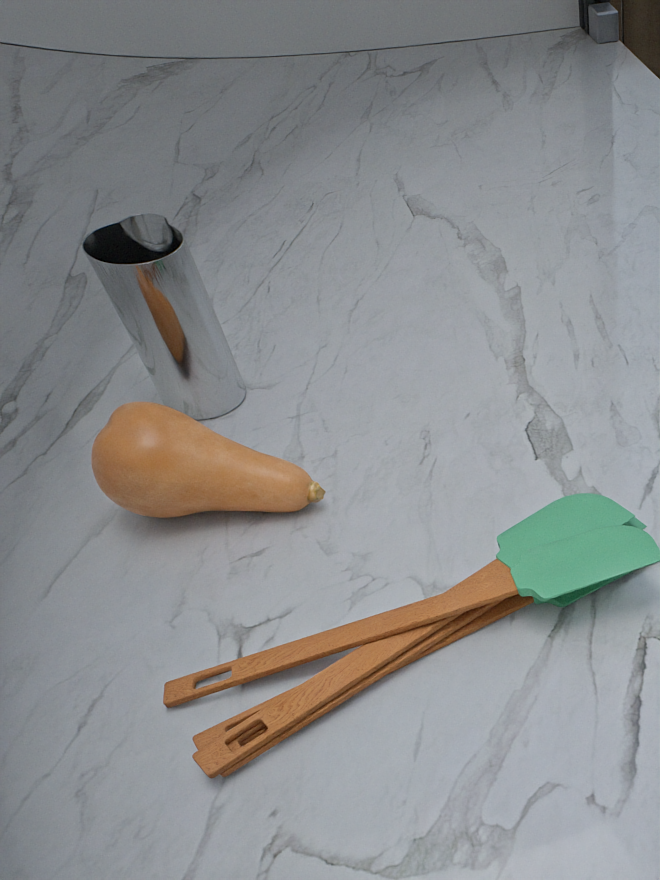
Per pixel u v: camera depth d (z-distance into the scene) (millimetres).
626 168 869
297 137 900
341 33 1021
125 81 949
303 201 819
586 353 675
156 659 489
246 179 843
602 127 926
